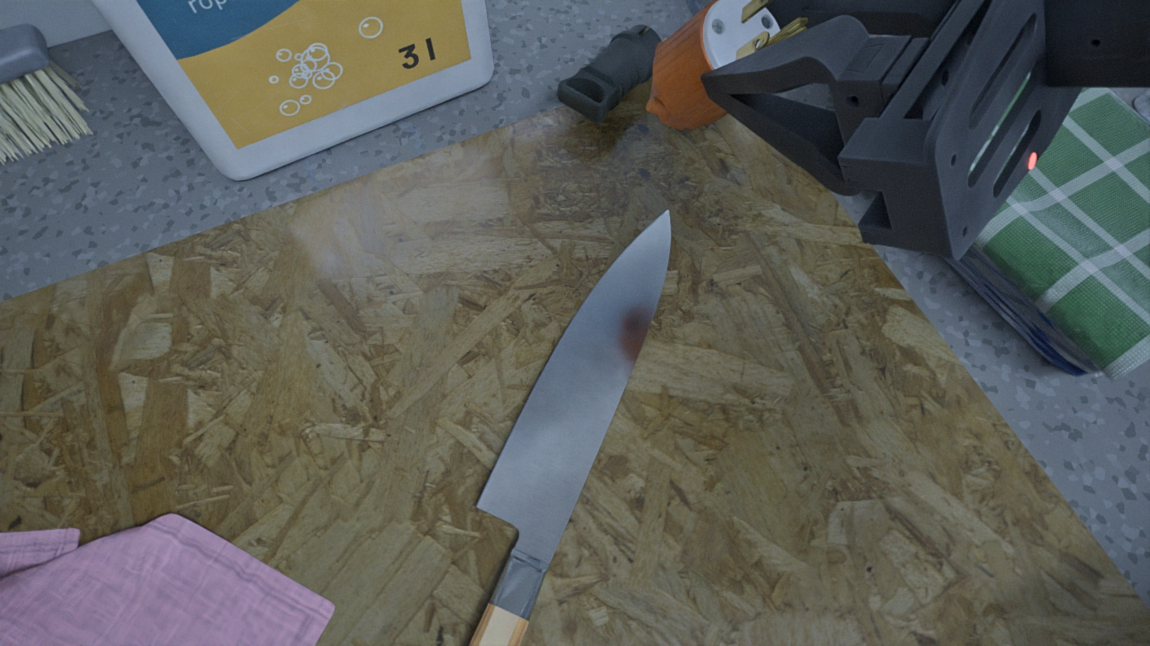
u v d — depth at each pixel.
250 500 0.343
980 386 0.372
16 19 0.456
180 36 0.329
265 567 0.328
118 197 0.426
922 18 0.239
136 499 0.343
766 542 0.335
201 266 0.402
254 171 0.419
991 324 0.389
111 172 0.434
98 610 0.318
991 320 0.390
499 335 0.383
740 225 0.416
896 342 0.382
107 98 0.461
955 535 0.336
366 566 0.329
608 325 0.382
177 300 0.392
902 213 0.173
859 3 0.253
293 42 0.361
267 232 0.413
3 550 0.331
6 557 0.329
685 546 0.334
